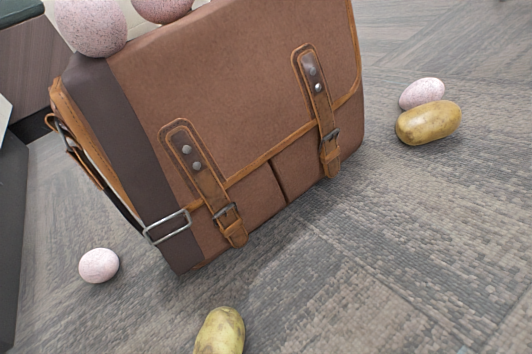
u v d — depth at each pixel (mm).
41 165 1019
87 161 336
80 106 267
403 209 416
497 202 379
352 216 436
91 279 467
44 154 1095
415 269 349
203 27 300
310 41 361
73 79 261
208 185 345
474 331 289
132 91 288
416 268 350
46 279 558
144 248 532
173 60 295
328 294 361
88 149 286
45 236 671
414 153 489
